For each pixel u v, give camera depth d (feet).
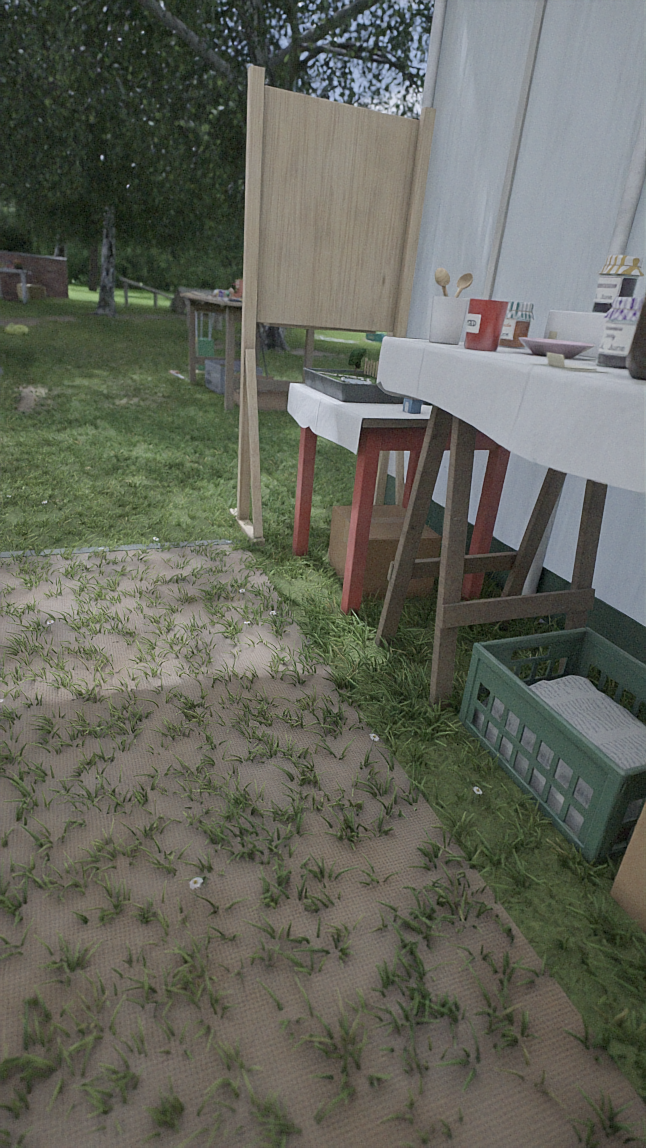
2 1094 2.197
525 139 5.620
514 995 2.654
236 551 6.816
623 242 4.637
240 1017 2.479
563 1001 2.652
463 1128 2.222
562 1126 2.256
